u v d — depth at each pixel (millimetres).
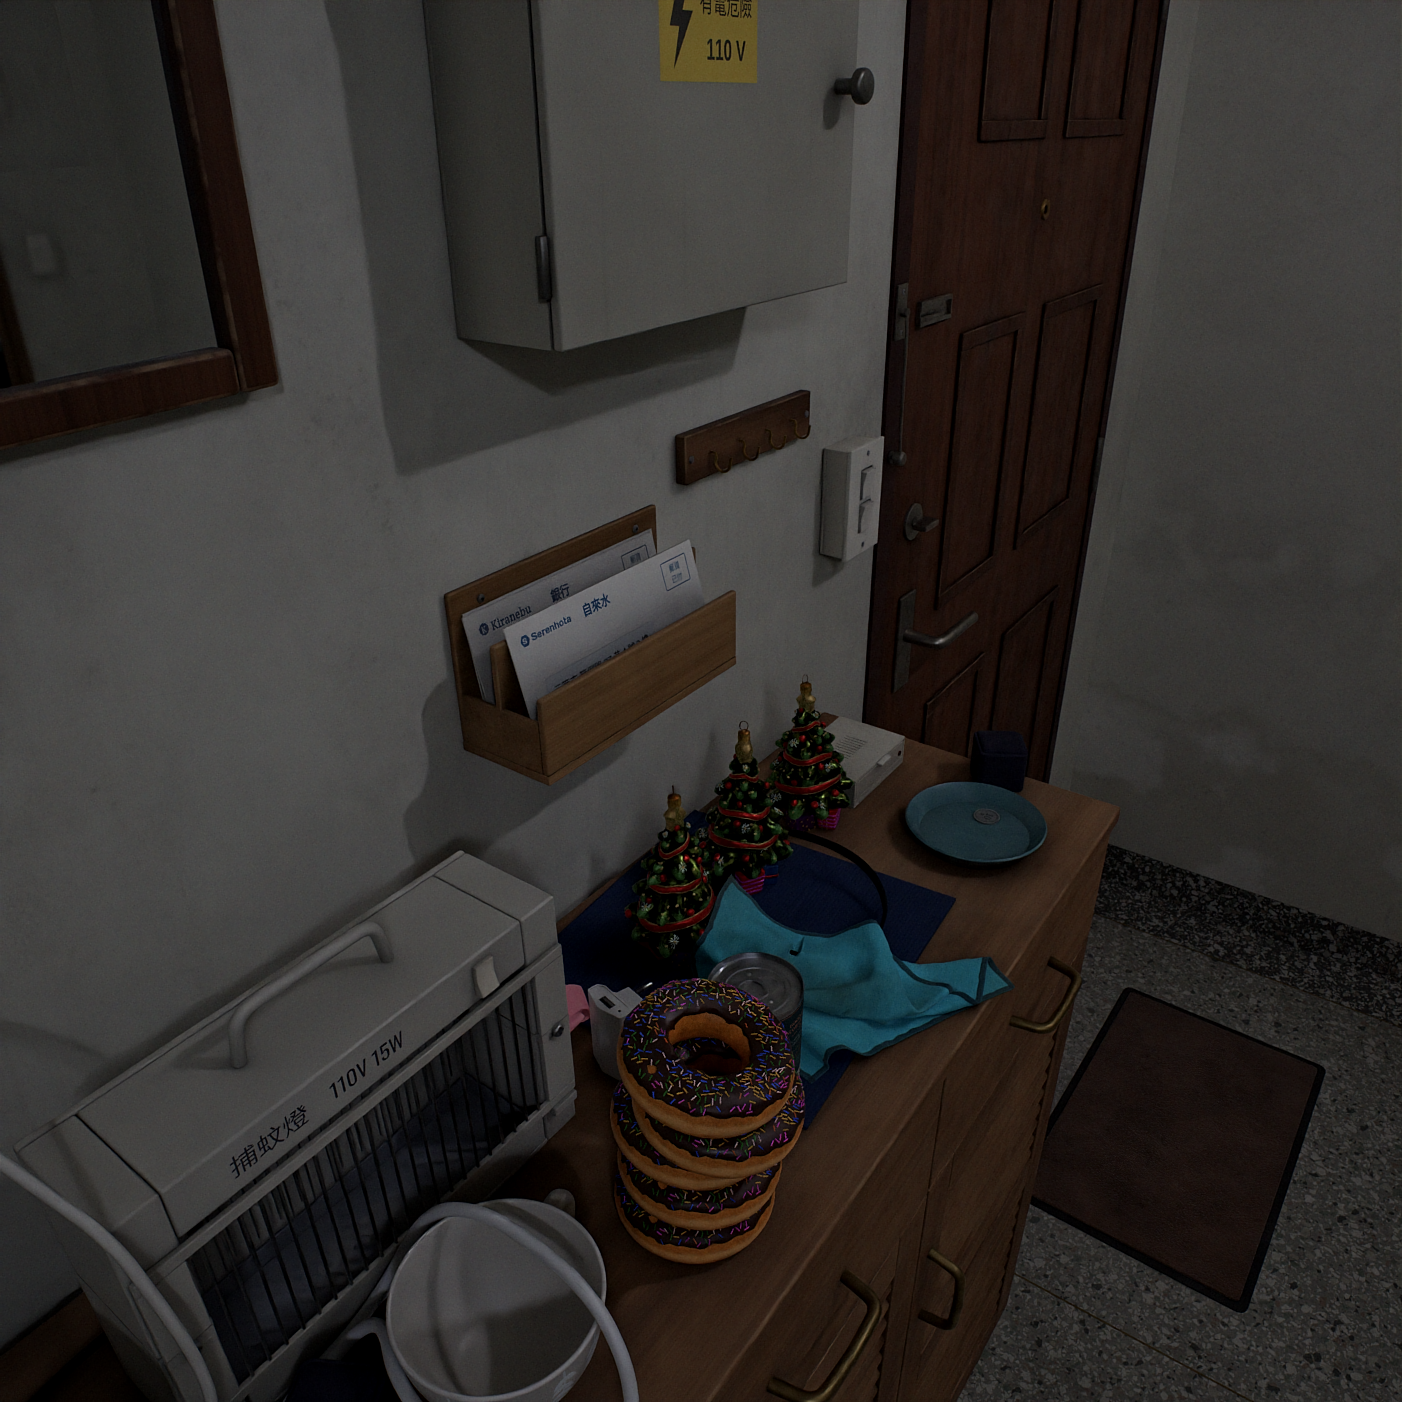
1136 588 2287
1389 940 2257
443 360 723
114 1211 487
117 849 627
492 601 812
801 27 779
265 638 671
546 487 838
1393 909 2228
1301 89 1771
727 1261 680
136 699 611
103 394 529
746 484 1067
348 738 747
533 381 796
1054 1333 1636
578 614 830
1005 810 1103
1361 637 2061
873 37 1030
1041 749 2253
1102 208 1673
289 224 606
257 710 680
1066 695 2305
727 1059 672
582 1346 557
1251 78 1806
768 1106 604
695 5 683
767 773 1180
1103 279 1767
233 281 567
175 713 634
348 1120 581
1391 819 2160
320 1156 691
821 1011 861
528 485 822
